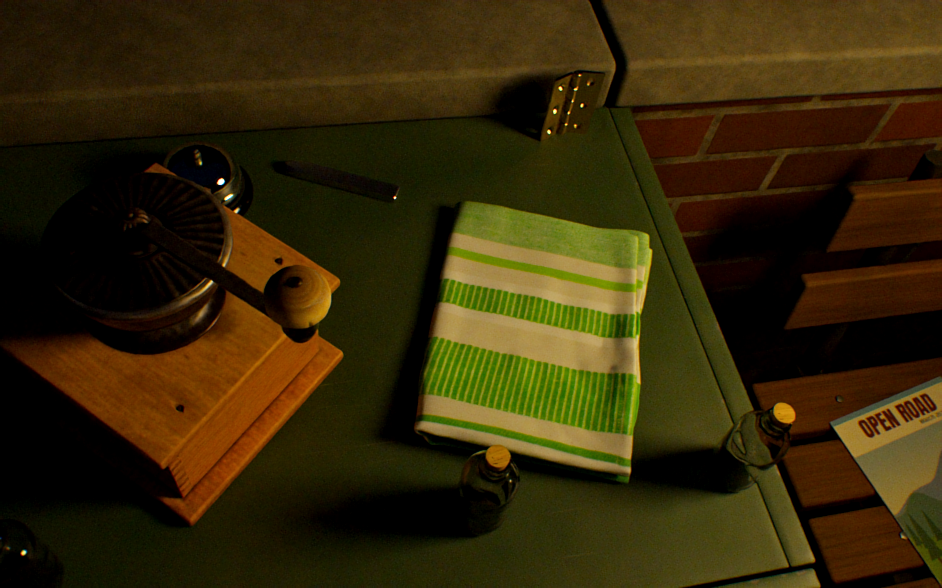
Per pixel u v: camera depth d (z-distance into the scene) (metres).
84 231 0.496
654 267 0.756
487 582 0.588
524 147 0.817
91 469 0.599
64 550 0.567
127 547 0.573
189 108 0.744
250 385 0.581
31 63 0.720
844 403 1.195
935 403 1.208
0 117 0.710
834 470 1.135
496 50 0.797
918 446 1.166
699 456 0.660
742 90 0.870
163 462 0.496
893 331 1.540
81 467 0.599
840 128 0.998
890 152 1.060
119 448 0.593
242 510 0.596
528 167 0.803
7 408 0.616
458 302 0.697
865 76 0.890
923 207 0.974
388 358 0.675
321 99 0.766
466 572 0.591
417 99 0.790
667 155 0.975
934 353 1.675
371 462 0.626
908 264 1.081
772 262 1.235
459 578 0.588
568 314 0.705
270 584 0.571
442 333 0.677
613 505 0.630
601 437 0.635
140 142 0.765
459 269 0.718
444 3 0.825
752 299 1.320
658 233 0.779
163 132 0.761
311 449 0.626
